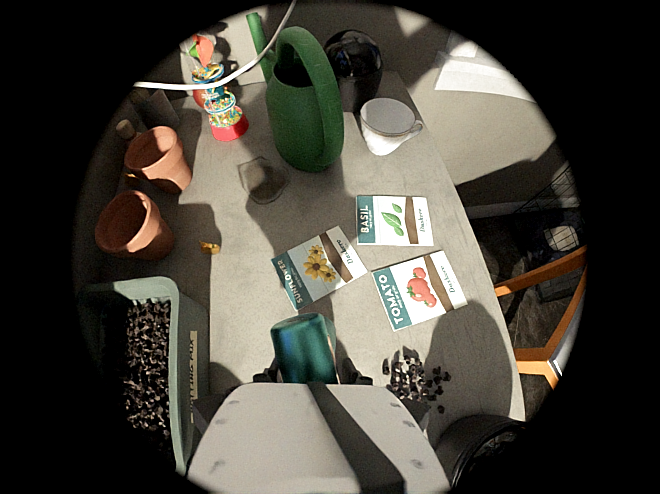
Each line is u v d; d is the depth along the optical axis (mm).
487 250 1312
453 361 279
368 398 117
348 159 386
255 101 440
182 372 207
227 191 364
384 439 80
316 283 310
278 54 268
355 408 103
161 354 228
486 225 1369
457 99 588
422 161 386
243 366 277
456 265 322
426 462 68
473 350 283
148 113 354
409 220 343
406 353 283
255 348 284
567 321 327
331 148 282
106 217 268
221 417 91
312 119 287
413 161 386
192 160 388
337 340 288
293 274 314
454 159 845
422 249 331
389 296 304
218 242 334
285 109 286
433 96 575
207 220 346
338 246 329
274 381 167
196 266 321
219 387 268
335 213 350
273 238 336
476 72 463
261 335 290
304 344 164
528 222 1290
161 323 241
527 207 1264
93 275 300
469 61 442
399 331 292
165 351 223
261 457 66
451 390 267
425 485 56
